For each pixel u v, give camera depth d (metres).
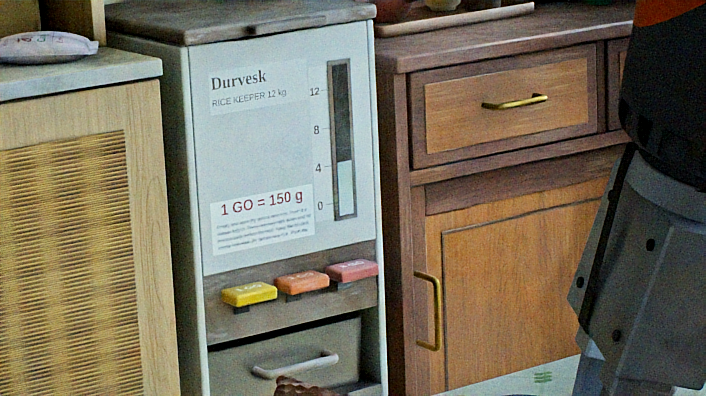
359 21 2.656
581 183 2.968
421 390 2.873
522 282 2.941
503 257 2.913
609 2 3.096
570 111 2.882
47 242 2.479
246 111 2.587
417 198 2.806
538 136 2.861
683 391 1.536
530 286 2.951
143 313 2.573
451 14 3.057
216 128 2.568
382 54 2.728
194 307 2.610
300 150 2.642
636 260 0.892
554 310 2.985
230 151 2.586
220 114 2.568
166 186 2.623
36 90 2.426
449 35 2.863
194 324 2.619
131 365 2.574
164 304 2.587
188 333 2.640
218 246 2.602
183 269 2.620
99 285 2.528
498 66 2.800
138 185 2.535
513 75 2.813
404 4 2.996
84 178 2.490
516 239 2.920
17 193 2.445
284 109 2.617
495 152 2.825
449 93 2.759
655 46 0.852
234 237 2.612
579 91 2.884
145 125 2.525
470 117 2.786
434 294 2.786
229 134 2.580
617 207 0.924
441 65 2.733
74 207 2.490
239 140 2.590
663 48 0.847
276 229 2.644
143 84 2.513
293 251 2.665
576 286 0.956
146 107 2.521
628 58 0.880
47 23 2.762
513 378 1.602
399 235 2.768
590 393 0.957
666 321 0.882
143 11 2.728
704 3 0.822
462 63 2.771
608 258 0.924
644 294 0.876
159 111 2.532
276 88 2.605
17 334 2.480
